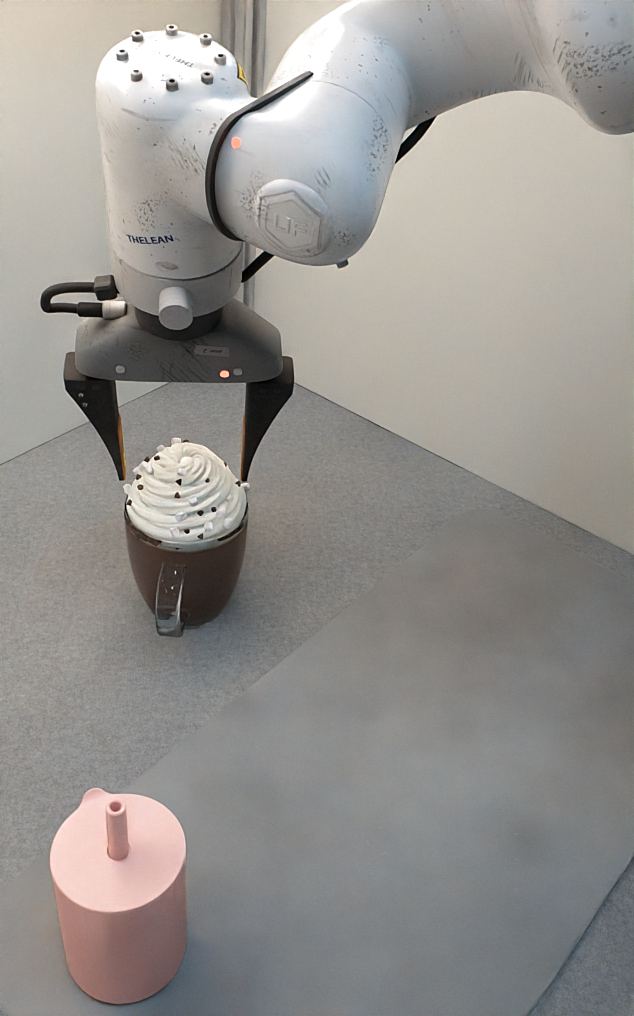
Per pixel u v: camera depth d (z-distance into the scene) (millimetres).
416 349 963
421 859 637
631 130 411
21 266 849
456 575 859
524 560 882
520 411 916
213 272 532
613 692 765
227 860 625
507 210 829
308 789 673
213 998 557
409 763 696
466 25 473
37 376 922
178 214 492
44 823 640
